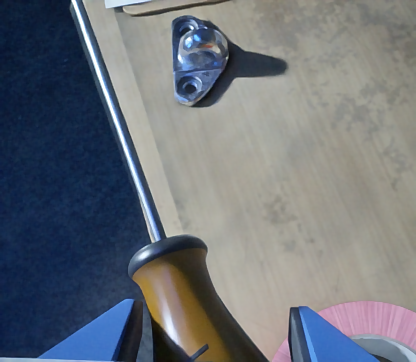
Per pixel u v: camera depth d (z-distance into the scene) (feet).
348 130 1.642
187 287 0.513
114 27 1.808
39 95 5.282
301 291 1.474
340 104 1.674
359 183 1.579
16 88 5.320
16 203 4.888
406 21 1.775
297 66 1.728
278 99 1.688
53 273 4.646
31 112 5.218
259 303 1.467
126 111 1.692
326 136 1.637
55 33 5.538
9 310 4.546
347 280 1.480
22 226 4.807
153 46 1.775
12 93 5.301
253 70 1.729
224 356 0.480
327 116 1.661
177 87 1.691
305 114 1.666
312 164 1.606
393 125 1.642
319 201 1.564
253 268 1.501
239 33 1.781
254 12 1.809
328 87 1.697
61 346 0.437
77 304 4.544
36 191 4.922
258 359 0.492
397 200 1.557
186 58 1.693
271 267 1.501
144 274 0.525
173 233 1.546
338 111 1.666
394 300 1.457
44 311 4.533
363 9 1.798
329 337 0.472
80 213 4.832
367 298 1.461
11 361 0.314
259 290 1.479
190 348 0.485
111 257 4.678
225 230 1.543
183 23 1.789
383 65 1.718
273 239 1.529
